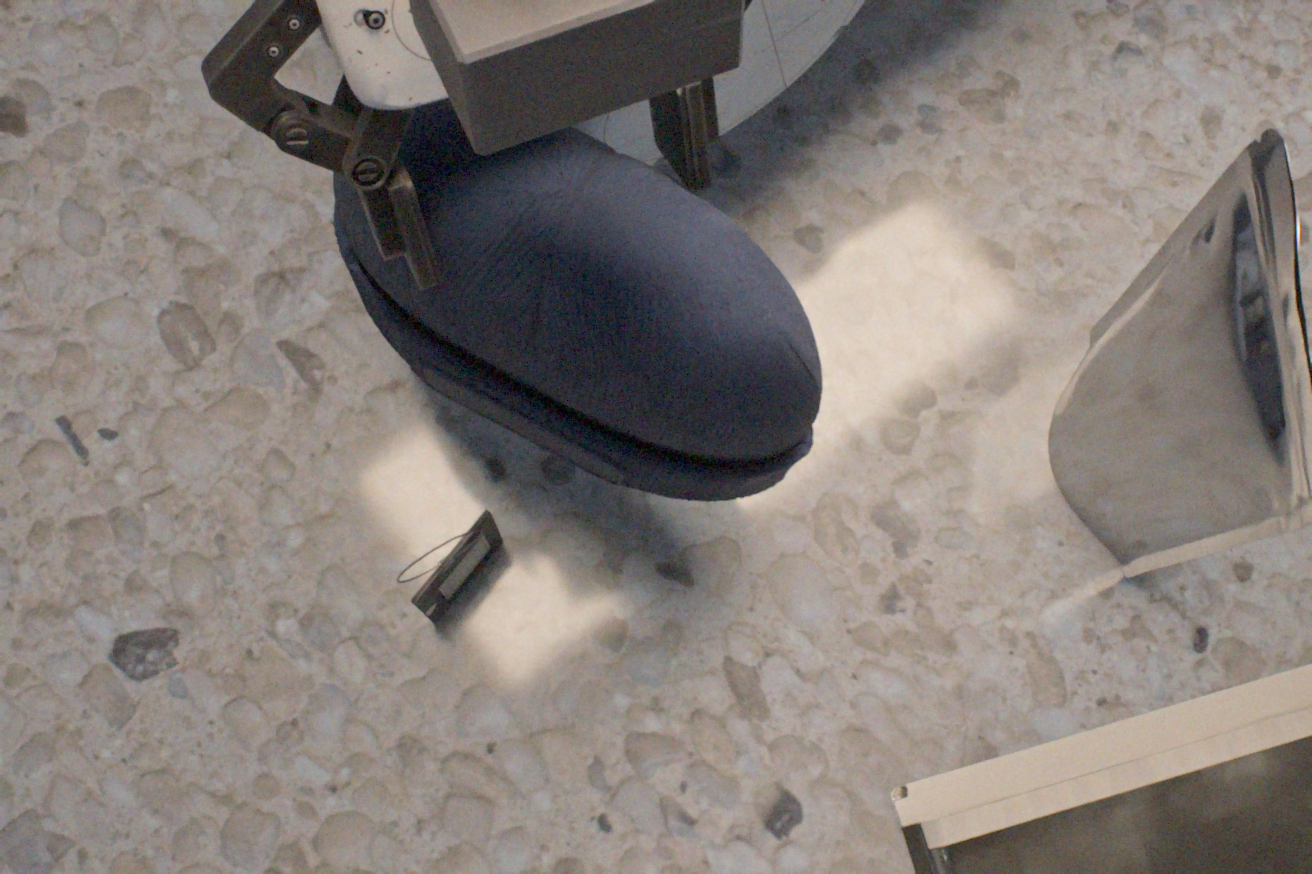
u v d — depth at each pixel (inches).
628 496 28.54
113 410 28.75
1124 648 28.01
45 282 29.37
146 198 29.86
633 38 12.03
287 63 30.67
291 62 30.68
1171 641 28.07
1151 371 24.49
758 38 21.84
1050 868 26.46
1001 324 29.58
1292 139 30.73
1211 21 31.38
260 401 28.86
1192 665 27.96
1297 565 28.48
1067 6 31.39
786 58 23.23
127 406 28.77
